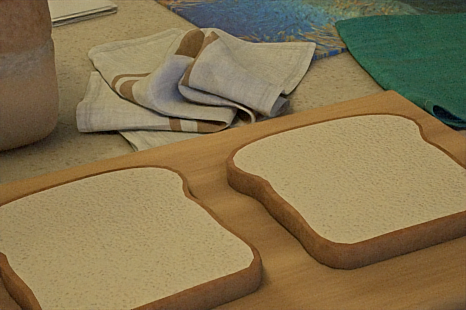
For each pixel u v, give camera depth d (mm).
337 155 541
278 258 484
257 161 537
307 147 549
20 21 553
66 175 553
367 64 687
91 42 745
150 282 448
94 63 697
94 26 771
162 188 515
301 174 525
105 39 750
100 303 436
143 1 813
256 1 800
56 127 634
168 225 486
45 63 572
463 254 484
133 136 612
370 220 487
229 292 453
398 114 579
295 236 497
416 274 471
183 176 525
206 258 463
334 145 550
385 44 719
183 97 648
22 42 555
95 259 463
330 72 695
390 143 551
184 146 578
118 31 762
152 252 467
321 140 555
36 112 584
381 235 476
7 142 594
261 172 527
